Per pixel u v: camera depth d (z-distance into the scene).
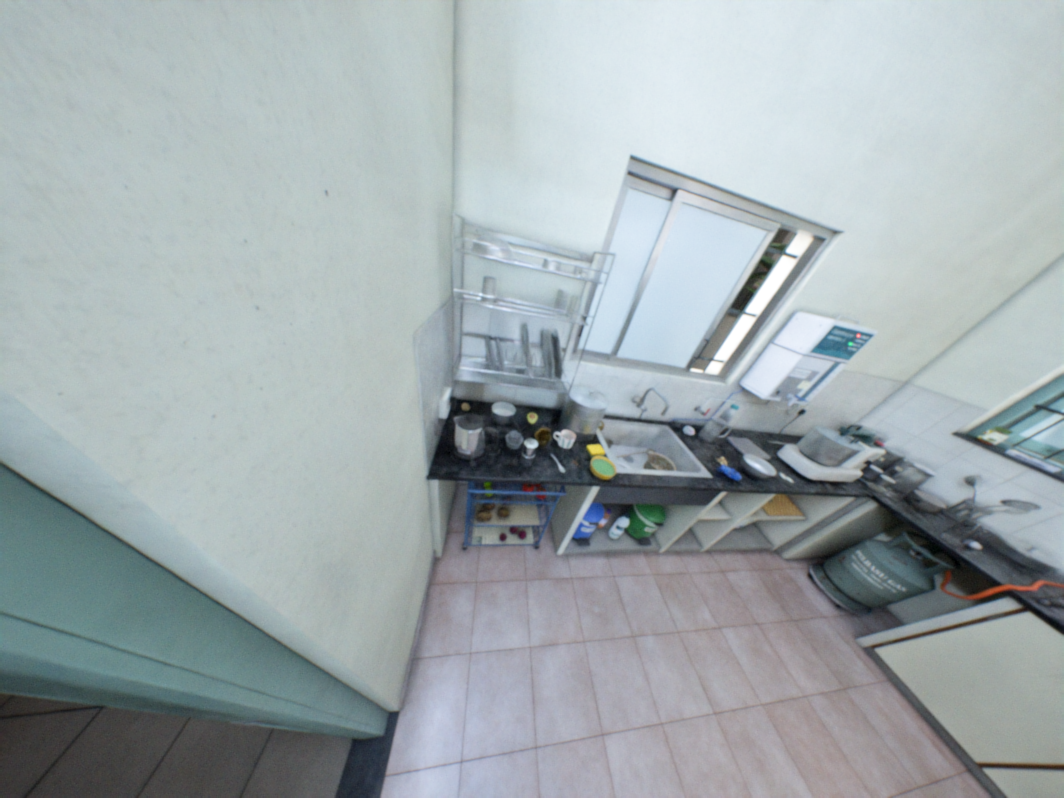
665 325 1.423
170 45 0.152
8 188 0.107
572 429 1.354
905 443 1.814
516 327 1.278
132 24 0.136
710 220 1.138
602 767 0.988
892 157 1.029
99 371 0.138
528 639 1.265
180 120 0.160
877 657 1.500
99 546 0.171
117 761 0.806
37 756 0.787
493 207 0.988
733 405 1.669
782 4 0.770
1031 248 1.329
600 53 0.789
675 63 0.818
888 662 1.446
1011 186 1.141
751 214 1.133
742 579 1.777
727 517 1.675
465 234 1.030
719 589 1.683
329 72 0.278
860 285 1.350
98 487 0.151
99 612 0.174
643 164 0.986
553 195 0.985
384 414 0.530
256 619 0.297
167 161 0.156
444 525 1.488
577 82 0.819
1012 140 1.038
